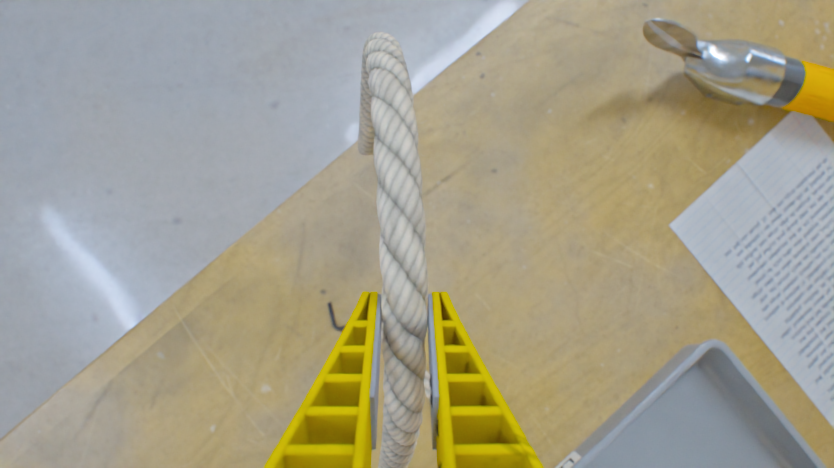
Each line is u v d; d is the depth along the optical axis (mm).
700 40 476
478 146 496
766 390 511
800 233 520
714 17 522
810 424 514
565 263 499
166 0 1342
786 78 473
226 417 467
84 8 1323
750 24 525
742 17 525
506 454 109
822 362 517
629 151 509
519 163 499
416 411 169
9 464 450
